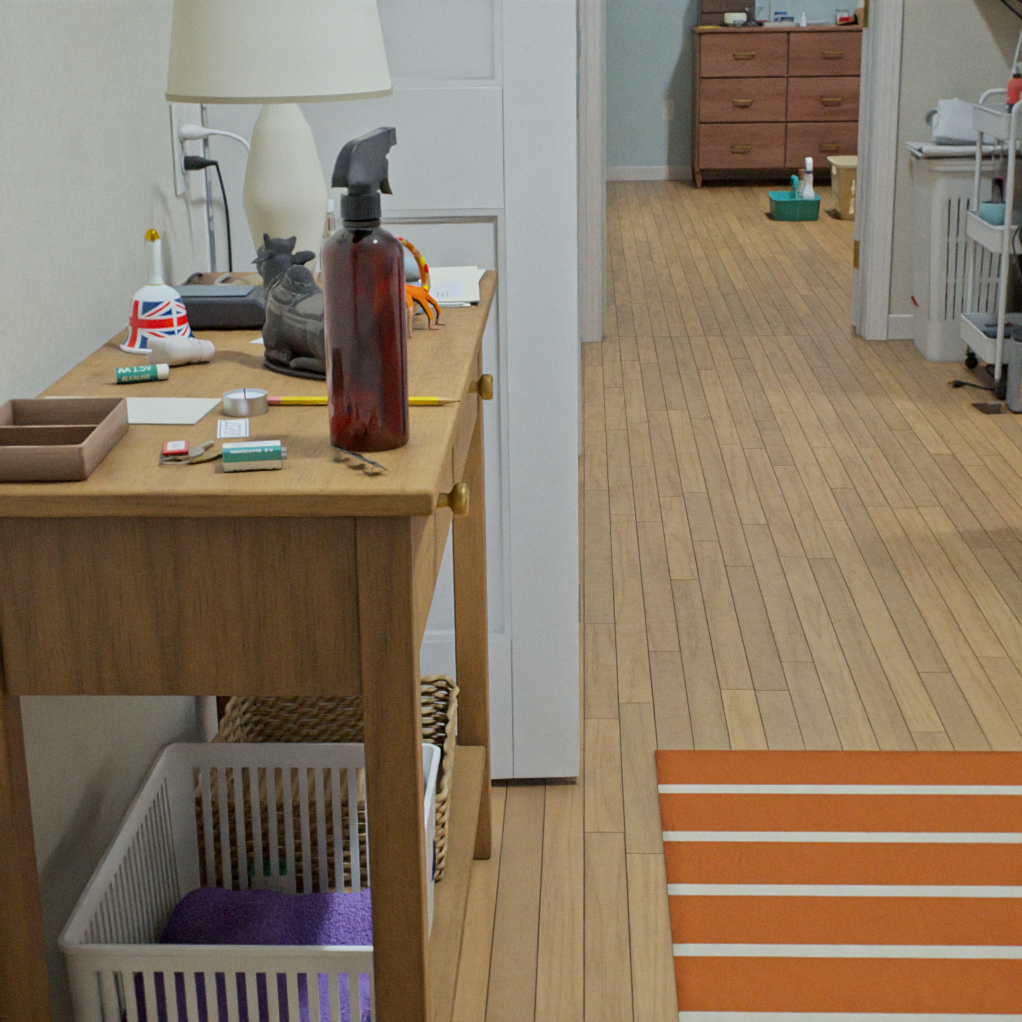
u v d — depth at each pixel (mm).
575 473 2496
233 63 1920
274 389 1613
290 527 1335
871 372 5300
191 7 1941
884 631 3231
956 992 2083
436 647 2565
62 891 1773
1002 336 4880
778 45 9540
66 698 1788
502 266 2411
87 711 1863
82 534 1343
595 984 2120
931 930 2218
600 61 5555
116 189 1985
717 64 9581
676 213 8831
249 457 1342
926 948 2178
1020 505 3971
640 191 9736
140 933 1769
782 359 5493
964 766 2671
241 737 2288
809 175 8484
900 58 5515
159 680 1375
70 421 1473
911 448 4455
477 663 2338
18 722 1415
